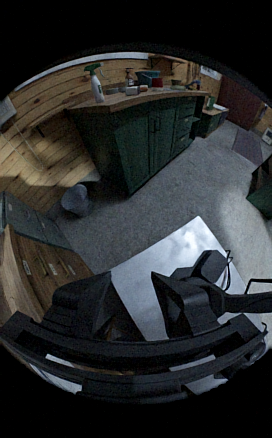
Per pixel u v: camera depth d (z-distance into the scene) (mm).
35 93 276
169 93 469
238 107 1577
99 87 324
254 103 1073
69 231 1124
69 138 753
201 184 1205
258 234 891
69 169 964
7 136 342
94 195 1278
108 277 117
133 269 412
